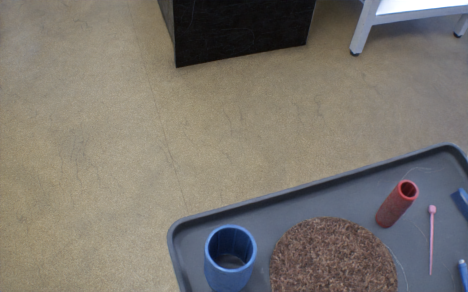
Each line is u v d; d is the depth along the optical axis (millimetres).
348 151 1497
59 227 1235
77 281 1140
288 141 1504
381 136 1552
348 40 1887
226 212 405
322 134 1536
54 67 1649
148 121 1512
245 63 1734
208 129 1510
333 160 1468
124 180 1357
